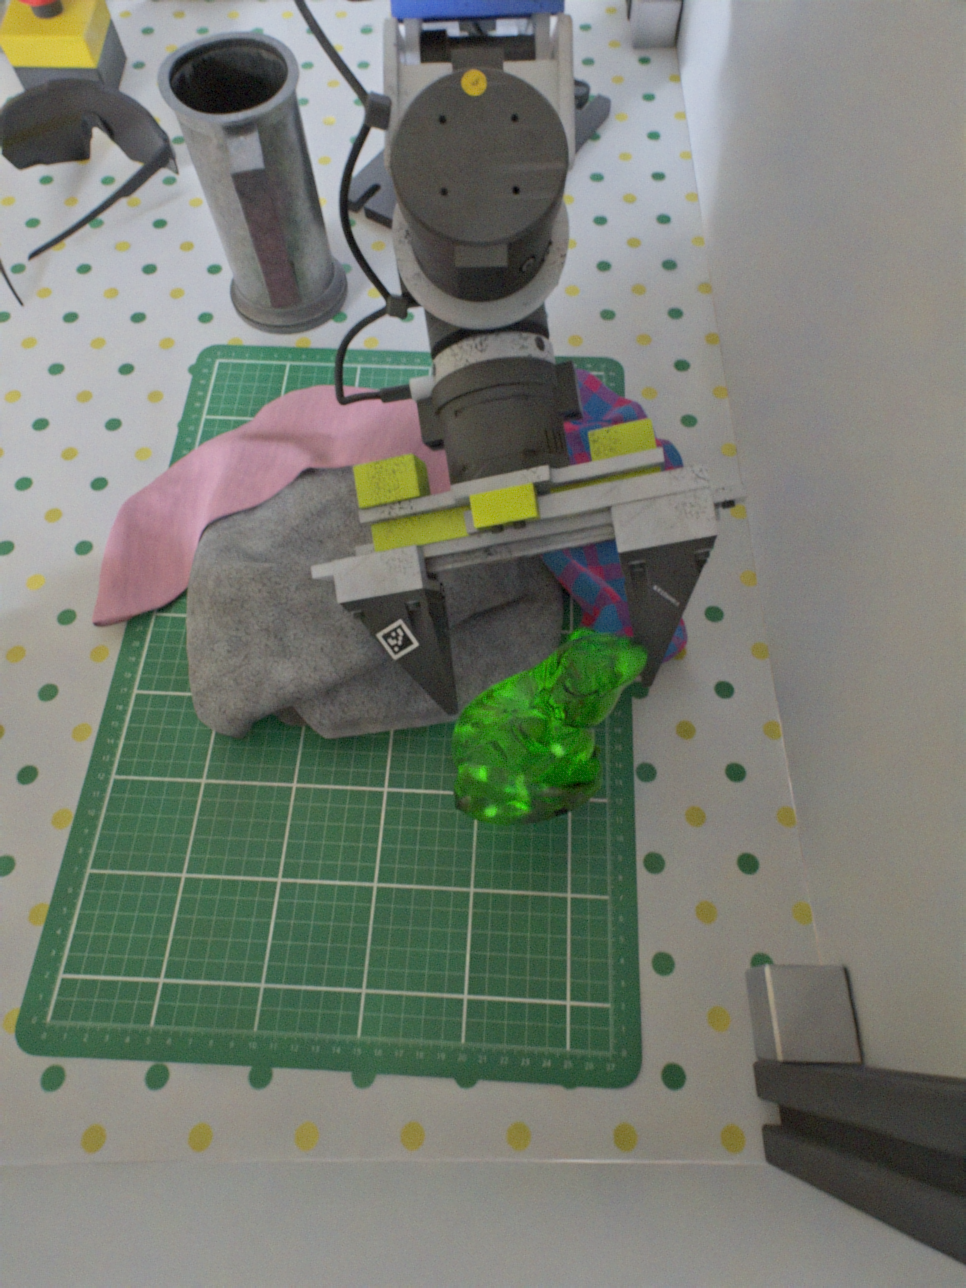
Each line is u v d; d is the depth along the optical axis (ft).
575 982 1.322
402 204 0.937
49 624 1.620
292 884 1.394
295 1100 1.265
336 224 2.093
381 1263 0.700
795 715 1.434
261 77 1.658
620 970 1.329
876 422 1.132
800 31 1.425
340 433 1.791
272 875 1.400
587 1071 1.269
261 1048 1.289
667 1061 1.280
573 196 2.124
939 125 0.984
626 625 1.471
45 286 2.011
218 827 1.437
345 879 1.396
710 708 1.525
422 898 1.380
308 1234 0.798
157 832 1.435
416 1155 1.233
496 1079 1.266
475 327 1.111
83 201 2.138
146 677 1.560
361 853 1.414
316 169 2.182
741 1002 1.314
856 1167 0.915
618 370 1.867
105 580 1.588
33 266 2.040
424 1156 1.232
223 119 1.496
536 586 1.581
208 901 1.384
